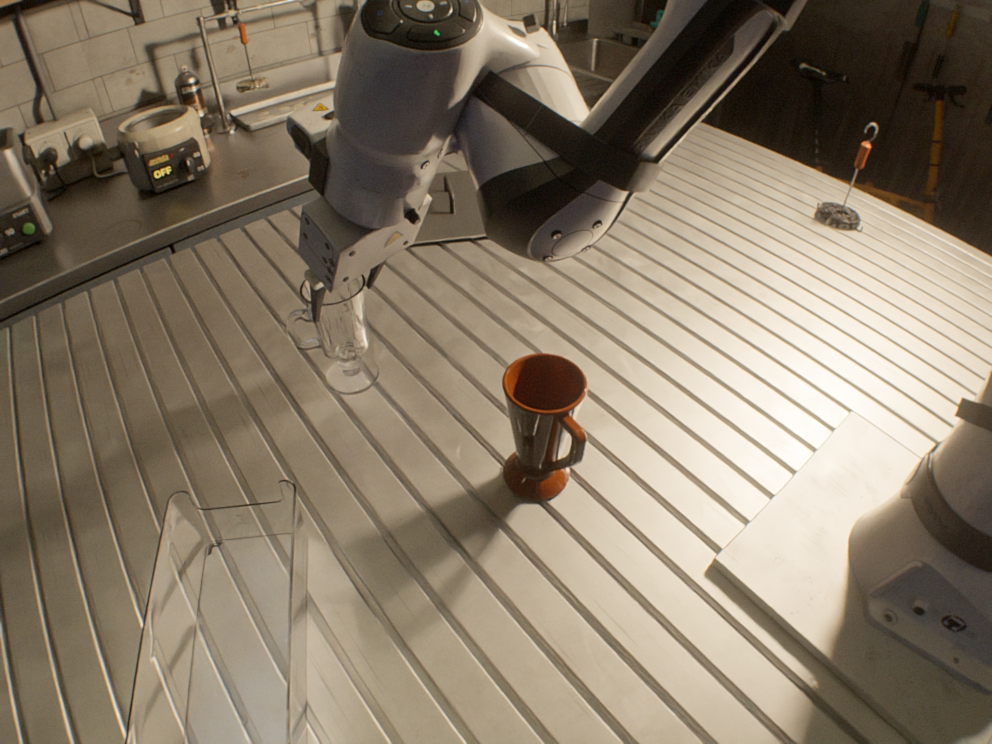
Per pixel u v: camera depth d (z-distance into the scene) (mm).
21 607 503
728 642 486
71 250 991
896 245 991
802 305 851
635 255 949
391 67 304
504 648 493
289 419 697
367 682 471
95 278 994
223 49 1412
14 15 1035
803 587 506
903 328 811
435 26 297
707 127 1405
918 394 704
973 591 403
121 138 1060
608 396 716
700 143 1320
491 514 611
